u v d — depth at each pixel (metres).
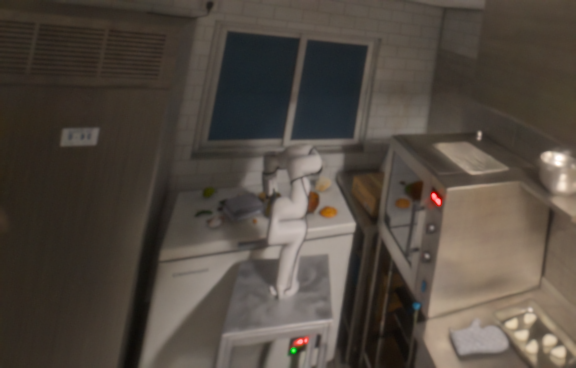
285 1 2.705
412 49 3.207
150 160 1.759
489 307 1.741
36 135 1.569
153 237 2.186
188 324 1.856
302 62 2.853
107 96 1.678
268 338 1.536
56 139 1.600
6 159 1.528
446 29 3.265
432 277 1.637
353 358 2.226
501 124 2.422
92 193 1.661
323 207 2.376
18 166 1.545
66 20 1.606
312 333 1.596
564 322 1.718
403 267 1.878
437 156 2.020
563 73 0.950
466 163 1.939
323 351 1.617
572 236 1.828
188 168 2.443
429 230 1.678
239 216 2.105
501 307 1.752
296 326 1.572
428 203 1.765
